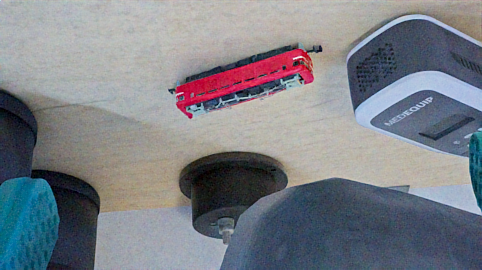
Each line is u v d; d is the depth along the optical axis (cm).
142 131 53.9
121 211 68.8
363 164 60.5
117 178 60.4
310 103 51.7
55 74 47.0
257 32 44.3
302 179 62.4
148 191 62.9
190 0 41.4
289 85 44.6
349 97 51.3
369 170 61.6
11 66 46.0
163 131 54.1
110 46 44.7
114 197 63.6
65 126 52.7
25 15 41.7
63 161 57.3
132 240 67.2
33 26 42.6
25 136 48.8
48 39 43.8
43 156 56.4
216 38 44.6
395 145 57.9
